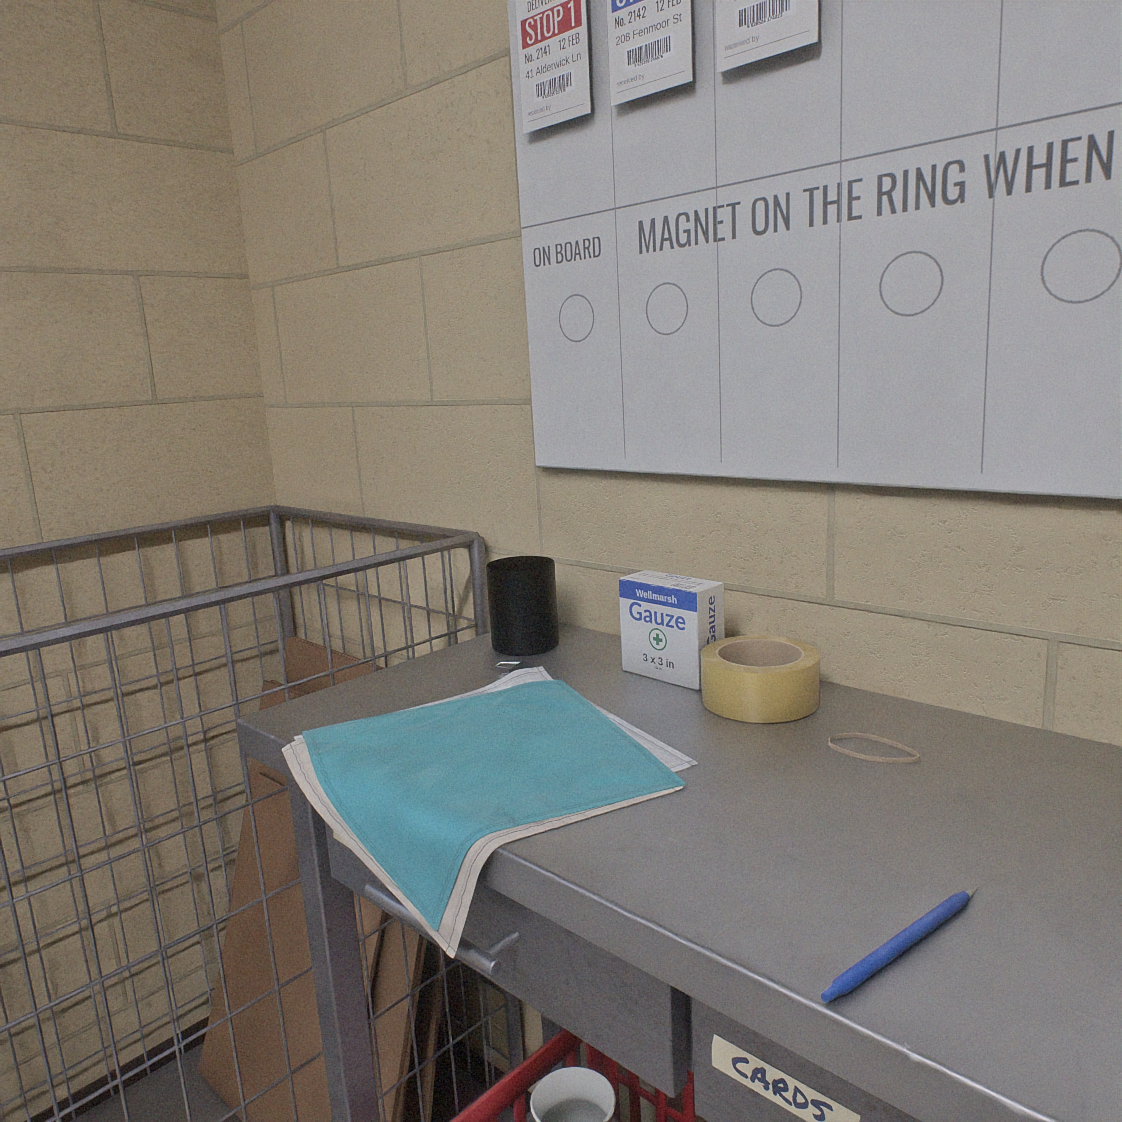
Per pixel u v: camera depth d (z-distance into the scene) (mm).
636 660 922
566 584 1118
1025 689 755
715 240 858
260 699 1571
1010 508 735
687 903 533
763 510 899
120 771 1442
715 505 939
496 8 1016
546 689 889
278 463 1563
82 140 1304
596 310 976
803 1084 507
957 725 759
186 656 1502
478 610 1205
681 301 898
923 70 700
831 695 841
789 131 785
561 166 971
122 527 1404
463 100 1081
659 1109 1086
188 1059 1539
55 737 834
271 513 1558
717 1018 545
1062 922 496
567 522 1096
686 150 861
